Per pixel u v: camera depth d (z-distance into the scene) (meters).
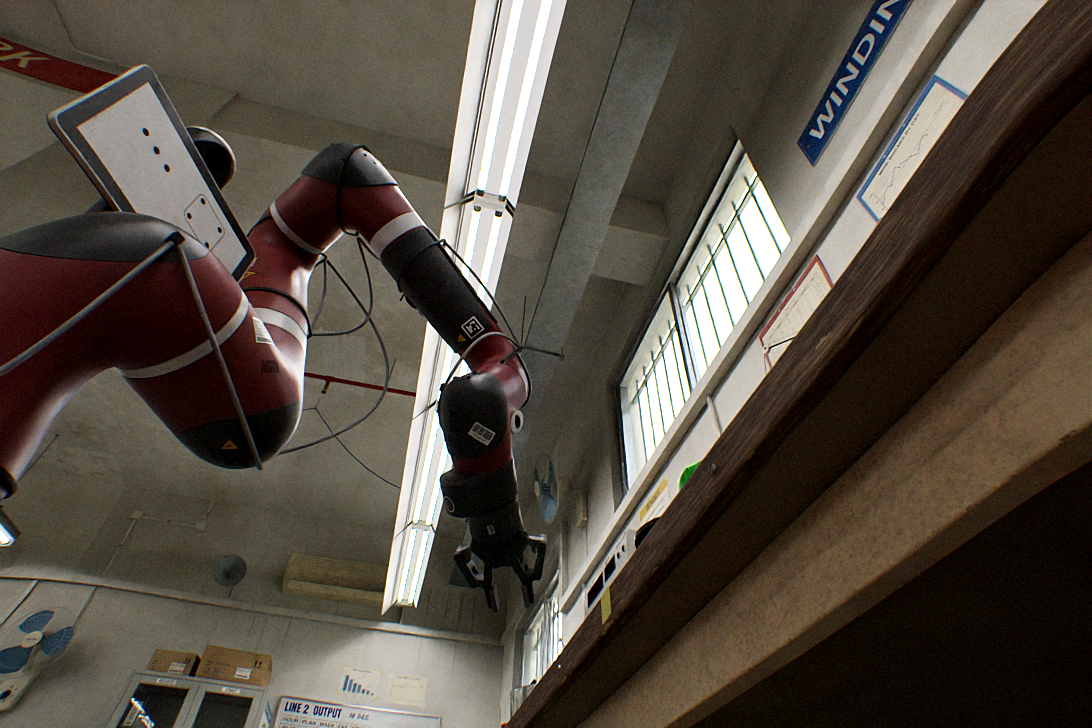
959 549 0.378
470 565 0.849
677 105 2.775
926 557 0.268
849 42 1.662
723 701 0.414
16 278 0.424
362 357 3.981
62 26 2.594
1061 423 0.210
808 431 0.300
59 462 4.968
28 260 0.432
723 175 2.559
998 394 0.237
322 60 2.676
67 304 0.440
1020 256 0.224
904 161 1.340
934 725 0.643
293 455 4.771
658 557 0.403
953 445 0.254
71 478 5.070
